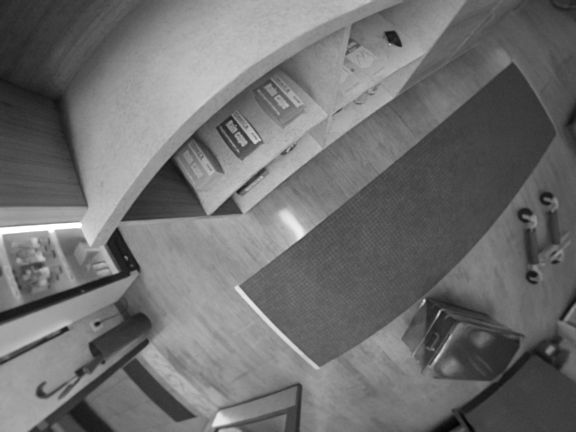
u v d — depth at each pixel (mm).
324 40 295
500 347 705
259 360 1134
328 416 1145
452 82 968
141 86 186
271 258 1088
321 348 1103
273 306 1100
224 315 1125
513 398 798
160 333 1169
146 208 354
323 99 515
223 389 1172
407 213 1035
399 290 1060
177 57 182
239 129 553
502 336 701
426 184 1019
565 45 801
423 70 733
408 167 1020
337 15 171
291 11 172
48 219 146
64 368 528
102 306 965
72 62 170
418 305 1063
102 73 188
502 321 1036
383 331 1082
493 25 614
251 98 583
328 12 170
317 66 394
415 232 1038
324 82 432
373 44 549
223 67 181
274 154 590
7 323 268
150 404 1253
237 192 907
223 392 1174
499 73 925
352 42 547
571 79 840
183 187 575
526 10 819
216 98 192
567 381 548
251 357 1136
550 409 515
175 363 1181
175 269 1125
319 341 1101
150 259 1134
